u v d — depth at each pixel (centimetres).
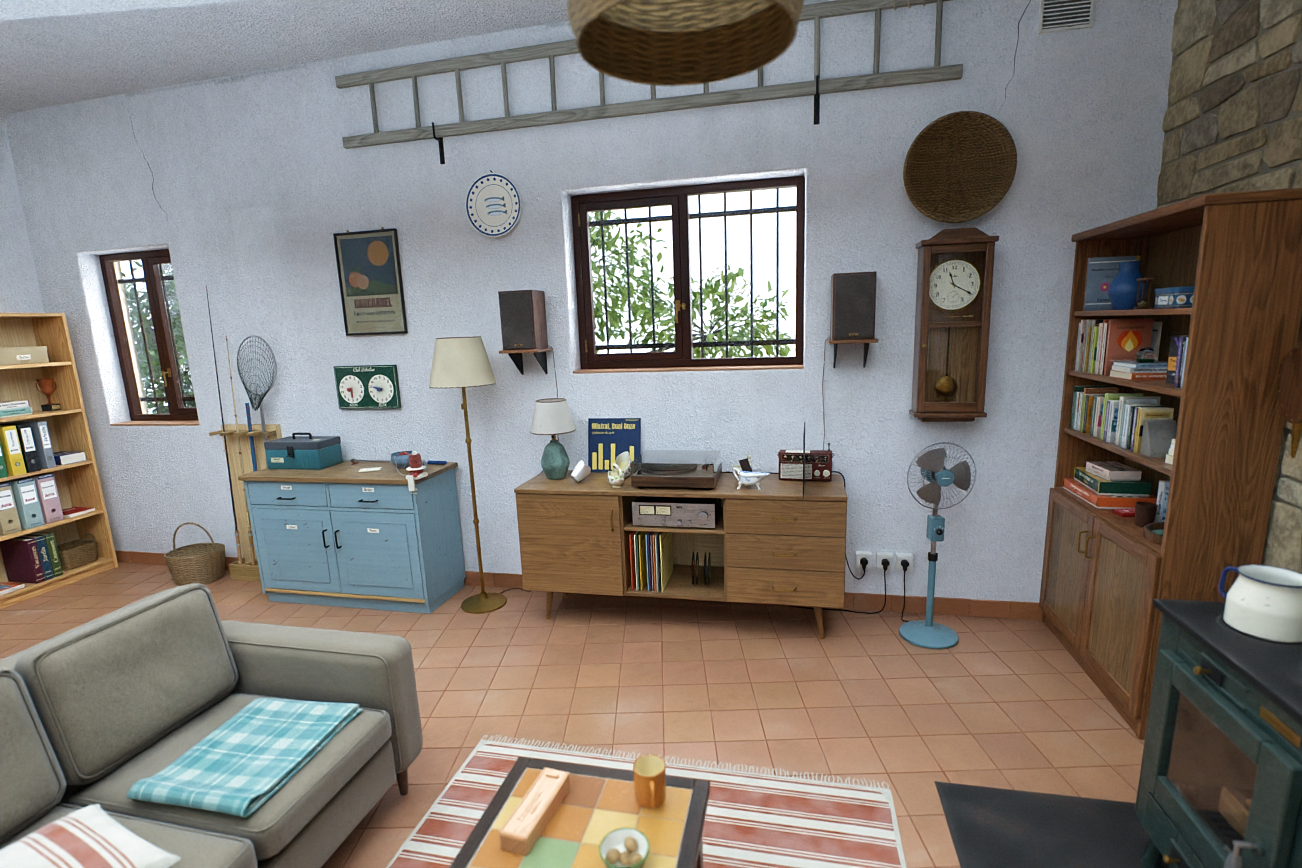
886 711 257.0
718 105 311.3
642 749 239.8
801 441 338.3
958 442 320.6
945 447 322.5
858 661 295.6
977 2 281.3
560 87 329.3
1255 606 145.7
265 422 413.8
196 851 144.7
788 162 312.1
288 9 298.4
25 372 424.9
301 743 179.0
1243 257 196.8
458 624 348.7
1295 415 192.9
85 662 168.1
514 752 240.2
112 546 453.9
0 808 145.6
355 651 204.0
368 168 362.1
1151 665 227.3
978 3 281.3
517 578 393.5
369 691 203.2
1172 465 214.6
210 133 380.4
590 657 308.6
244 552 434.6
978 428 317.2
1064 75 279.5
